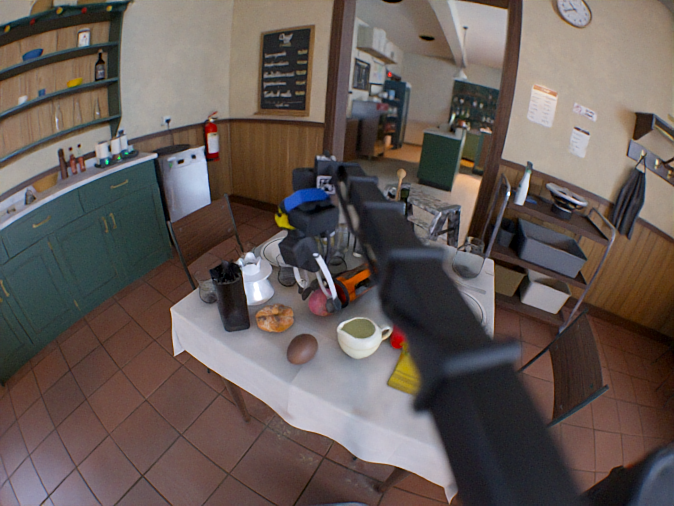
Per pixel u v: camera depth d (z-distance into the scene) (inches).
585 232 48.22
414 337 5.98
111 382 42.56
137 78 60.34
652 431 29.45
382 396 20.26
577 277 57.28
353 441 20.08
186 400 44.35
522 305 67.17
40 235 37.89
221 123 101.85
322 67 78.48
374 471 37.42
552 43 43.97
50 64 30.00
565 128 54.70
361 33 167.13
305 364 22.41
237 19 78.93
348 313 28.13
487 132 206.51
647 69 28.35
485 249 84.09
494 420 3.94
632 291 60.13
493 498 2.89
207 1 65.28
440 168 163.87
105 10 31.53
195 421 41.15
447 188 167.91
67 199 43.06
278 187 110.77
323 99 84.38
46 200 37.09
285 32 75.52
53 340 45.38
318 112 87.55
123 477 27.24
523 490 2.71
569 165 58.85
